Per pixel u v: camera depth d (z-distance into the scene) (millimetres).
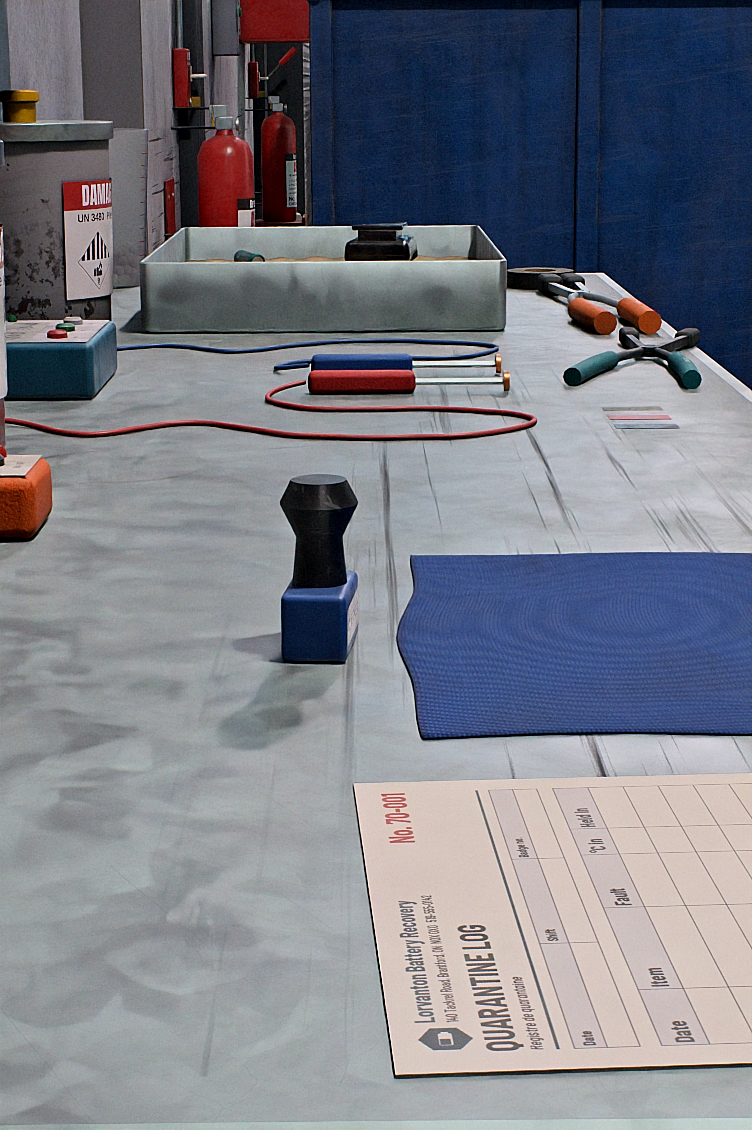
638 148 5387
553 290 2314
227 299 2003
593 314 1990
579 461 1325
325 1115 489
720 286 5469
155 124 4556
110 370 1692
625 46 5327
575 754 749
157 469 1307
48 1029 534
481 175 5400
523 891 620
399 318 2009
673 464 1313
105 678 848
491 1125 486
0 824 682
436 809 690
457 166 5394
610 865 640
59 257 1933
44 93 2972
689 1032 528
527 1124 486
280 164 7776
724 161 5396
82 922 602
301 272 1998
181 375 1727
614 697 815
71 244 1935
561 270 2443
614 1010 540
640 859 645
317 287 2001
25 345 1583
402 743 763
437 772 730
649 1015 537
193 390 1642
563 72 5342
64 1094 500
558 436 1419
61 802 702
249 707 808
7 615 950
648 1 5302
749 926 593
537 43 5326
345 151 5382
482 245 2350
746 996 548
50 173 1911
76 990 557
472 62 5335
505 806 692
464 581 1004
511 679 840
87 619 942
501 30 5317
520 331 2016
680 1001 545
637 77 5345
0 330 1330
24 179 1905
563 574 1019
